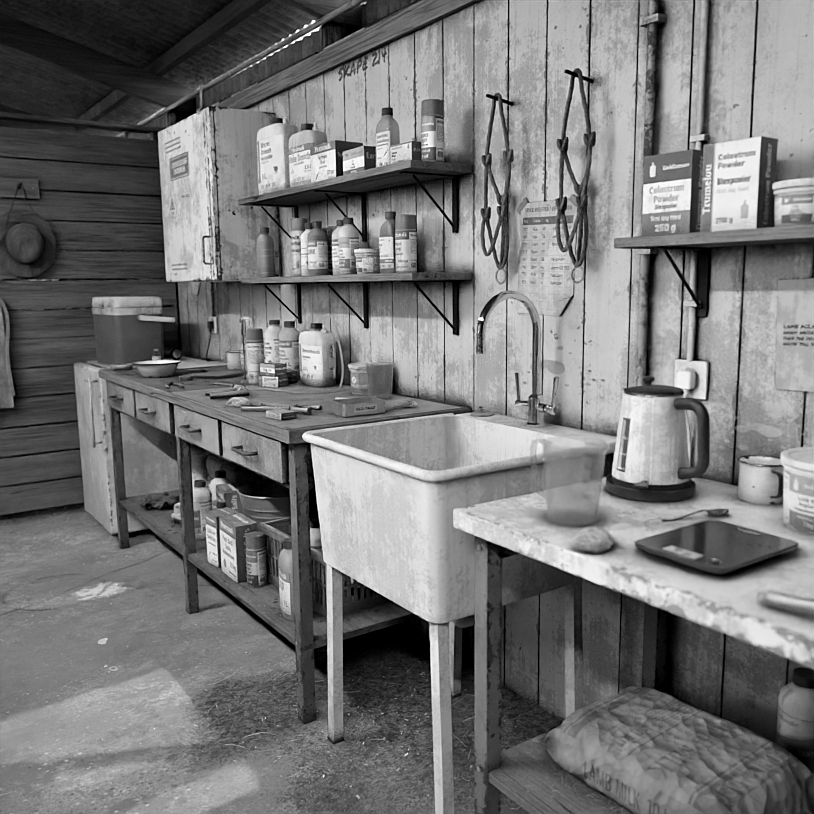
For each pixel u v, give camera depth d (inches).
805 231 53.98
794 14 60.36
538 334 82.71
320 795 77.43
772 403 64.87
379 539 72.26
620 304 76.71
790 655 39.89
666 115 70.41
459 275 93.31
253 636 112.81
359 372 107.83
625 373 77.02
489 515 60.26
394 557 70.56
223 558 110.81
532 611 91.52
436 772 69.91
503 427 84.98
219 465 142.41
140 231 177.78
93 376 153.75
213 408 100.46
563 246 81.95
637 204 73.90
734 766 57.12
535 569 72.38
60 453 173.84
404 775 80.50
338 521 78.38
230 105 144.68
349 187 105.26
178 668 103.64
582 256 77.80
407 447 88.52
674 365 72.26
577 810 59.15
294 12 139.07
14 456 171.47
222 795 77.71
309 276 109.51
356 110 111.86
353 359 119.18
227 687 98.46
